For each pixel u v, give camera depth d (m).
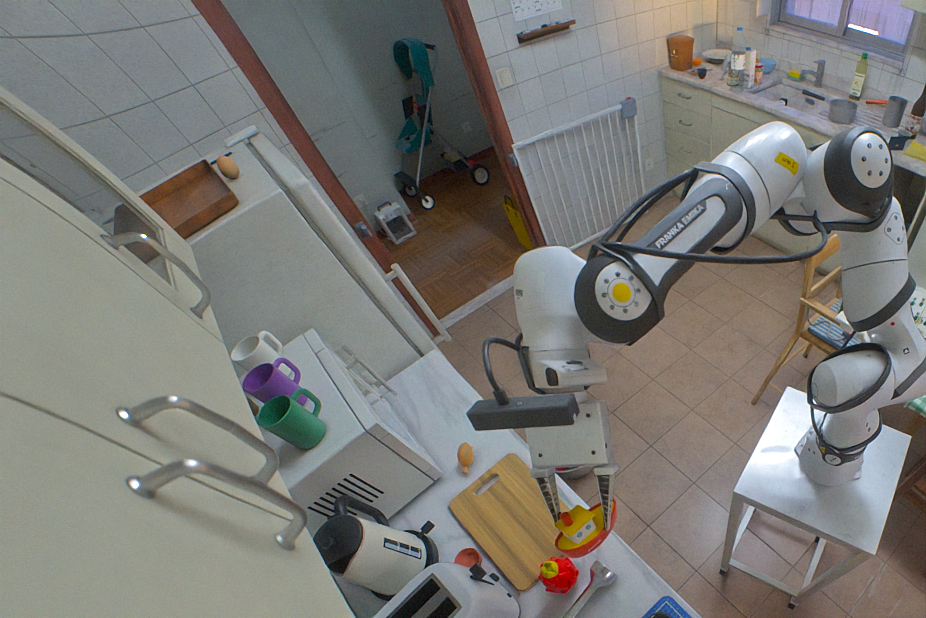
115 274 0.337
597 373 0.483
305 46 1.880
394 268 1.034
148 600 0.175
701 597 1.773
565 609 0.883
